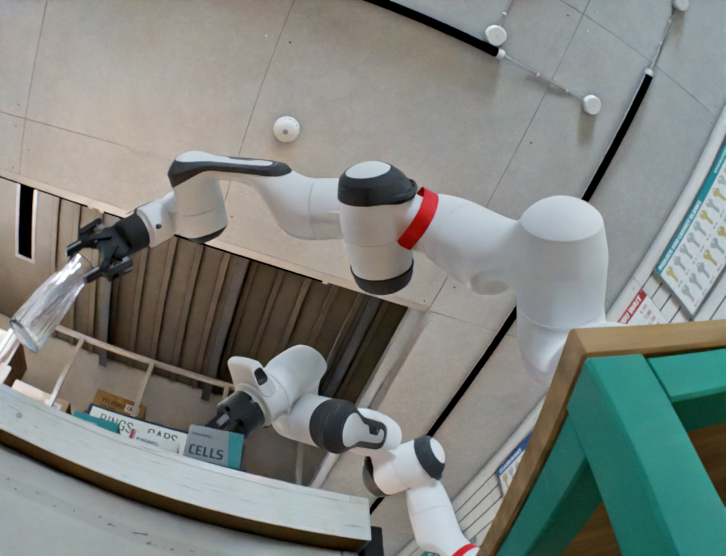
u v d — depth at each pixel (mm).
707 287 1818
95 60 1663
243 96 1821
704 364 148
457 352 2562
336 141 1944
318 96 1842
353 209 735
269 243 2170
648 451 117
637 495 110
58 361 4499
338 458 2992
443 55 1776
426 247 732
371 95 1852
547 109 1900
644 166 2043
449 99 1872
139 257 4267
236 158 903
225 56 1729
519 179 2065
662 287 2125
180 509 434
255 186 874
